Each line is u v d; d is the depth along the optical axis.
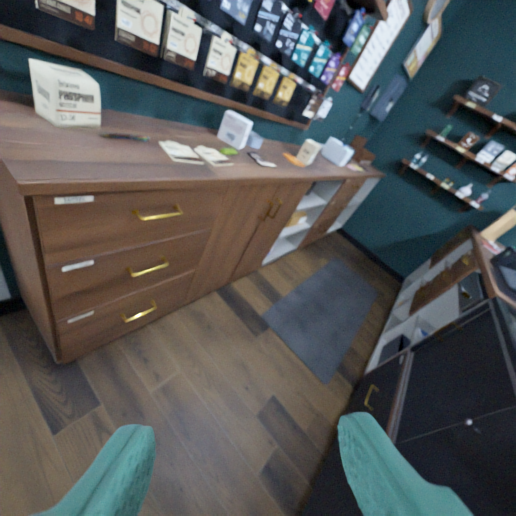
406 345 1.699
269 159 1.176
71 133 0.595
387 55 1.775
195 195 0.771
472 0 2.037
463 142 2.221
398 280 2.996
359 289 2.454
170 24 0.644
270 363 1.413
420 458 0.686
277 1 0.789
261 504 0.948
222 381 1.221
